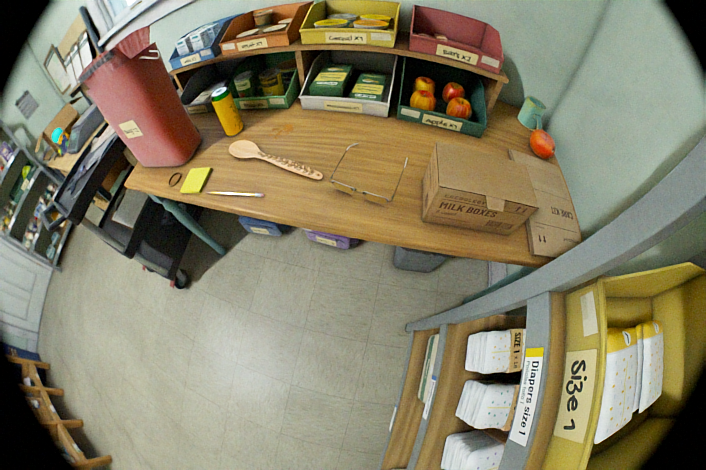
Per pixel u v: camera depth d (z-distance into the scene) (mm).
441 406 426
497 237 428
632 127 260
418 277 1144
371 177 495
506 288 305
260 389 845
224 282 1109
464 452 280
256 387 848
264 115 617
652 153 203
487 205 335
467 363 468
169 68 766
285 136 563
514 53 532
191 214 1085
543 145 512
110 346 777
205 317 1003
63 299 821
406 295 1100
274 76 565
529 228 426
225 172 509
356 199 468
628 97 247
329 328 1021
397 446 608
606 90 331
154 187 496
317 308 1068
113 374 679
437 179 358
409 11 528
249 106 628
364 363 939
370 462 660
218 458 583
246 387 842
